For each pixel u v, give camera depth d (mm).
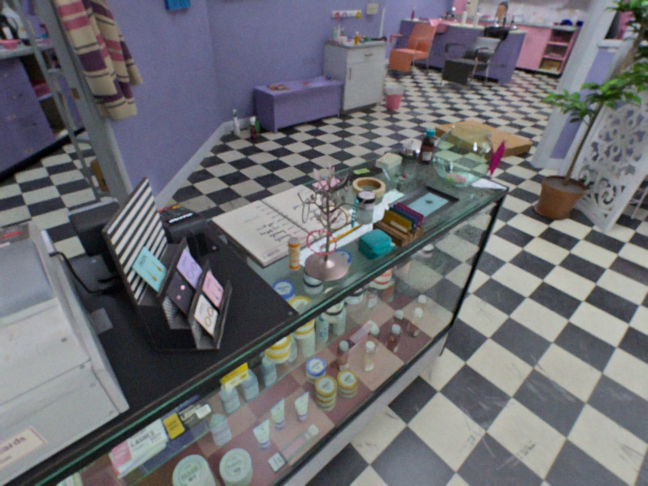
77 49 1667
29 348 381
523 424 1493
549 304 2065
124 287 701
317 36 4415
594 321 1969
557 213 2778
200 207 2813
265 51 4055
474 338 1850
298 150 3809
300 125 4462
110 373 478
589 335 1889
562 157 3543
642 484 1325
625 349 1822
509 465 1364
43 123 3400
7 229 588
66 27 1591
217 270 750
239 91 4078
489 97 5866
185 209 788
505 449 1410
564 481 1325
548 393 1611
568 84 3169
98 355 455
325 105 4499
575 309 2039
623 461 1388
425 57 6931
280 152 3751
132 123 2344
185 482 923
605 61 3008
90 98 1947
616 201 2594
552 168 3604
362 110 5058
